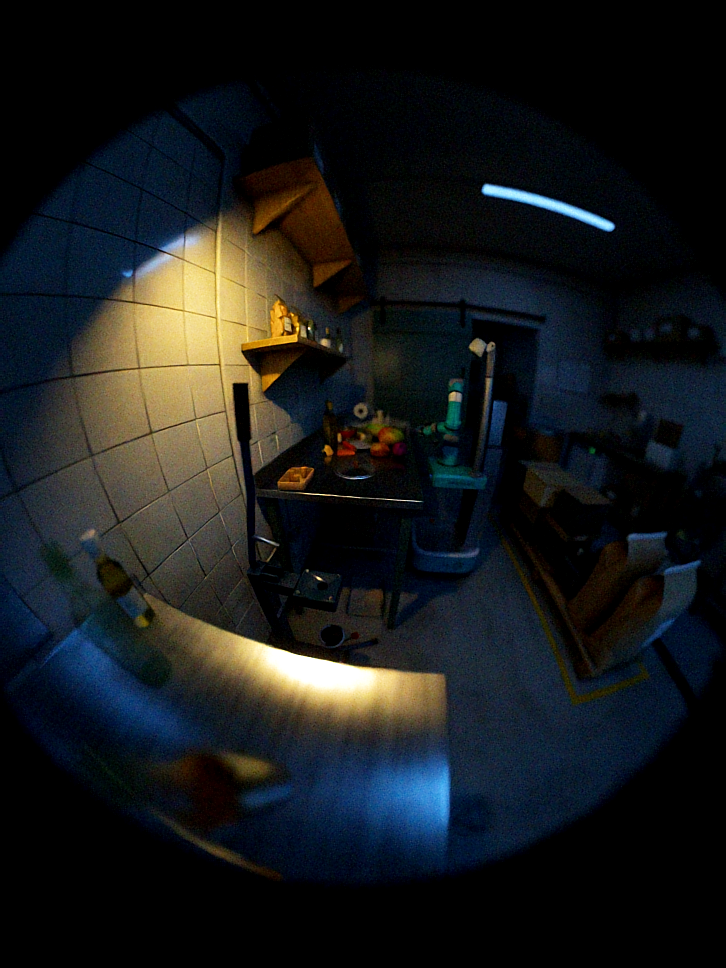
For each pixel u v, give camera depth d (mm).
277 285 843
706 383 632
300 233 773
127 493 365
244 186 411
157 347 391
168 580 461
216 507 665
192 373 516
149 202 209
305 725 199
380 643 1033
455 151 590
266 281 757
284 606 1153
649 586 457
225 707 205
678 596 340
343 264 1091
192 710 188
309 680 260
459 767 439
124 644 246
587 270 1387
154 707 173
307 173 402
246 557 828
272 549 1041
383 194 1122
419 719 202
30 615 130
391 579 1455
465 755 478
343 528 1552
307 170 388
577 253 1199
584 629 761
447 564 1340
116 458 336
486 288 1977
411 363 2478
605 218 594
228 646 297
